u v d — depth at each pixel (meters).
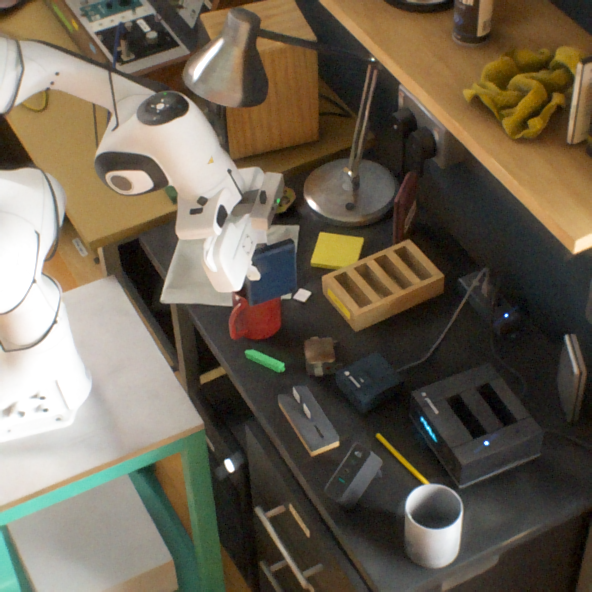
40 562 2.470
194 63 2.057
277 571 2.399
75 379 2.150
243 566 2.645
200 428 2.147
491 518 1.908
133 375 2.217
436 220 2.348
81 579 2.441
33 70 1.828
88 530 2.516
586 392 2.065
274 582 2.267
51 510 2.550
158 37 2.639
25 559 2.475
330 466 1.982
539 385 2.078
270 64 2.361
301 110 2.455
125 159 1.828
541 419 2.031
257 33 2.037
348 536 1.895
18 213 1.932
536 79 1.674
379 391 2.038
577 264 2.079
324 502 1.937
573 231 1.535
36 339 2.047
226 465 2.430
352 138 2.529
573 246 1.532
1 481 2.074
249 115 2.425
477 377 2.007
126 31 2.657
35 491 2.059
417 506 1.863
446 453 1.936
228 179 1.859
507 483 1.950
